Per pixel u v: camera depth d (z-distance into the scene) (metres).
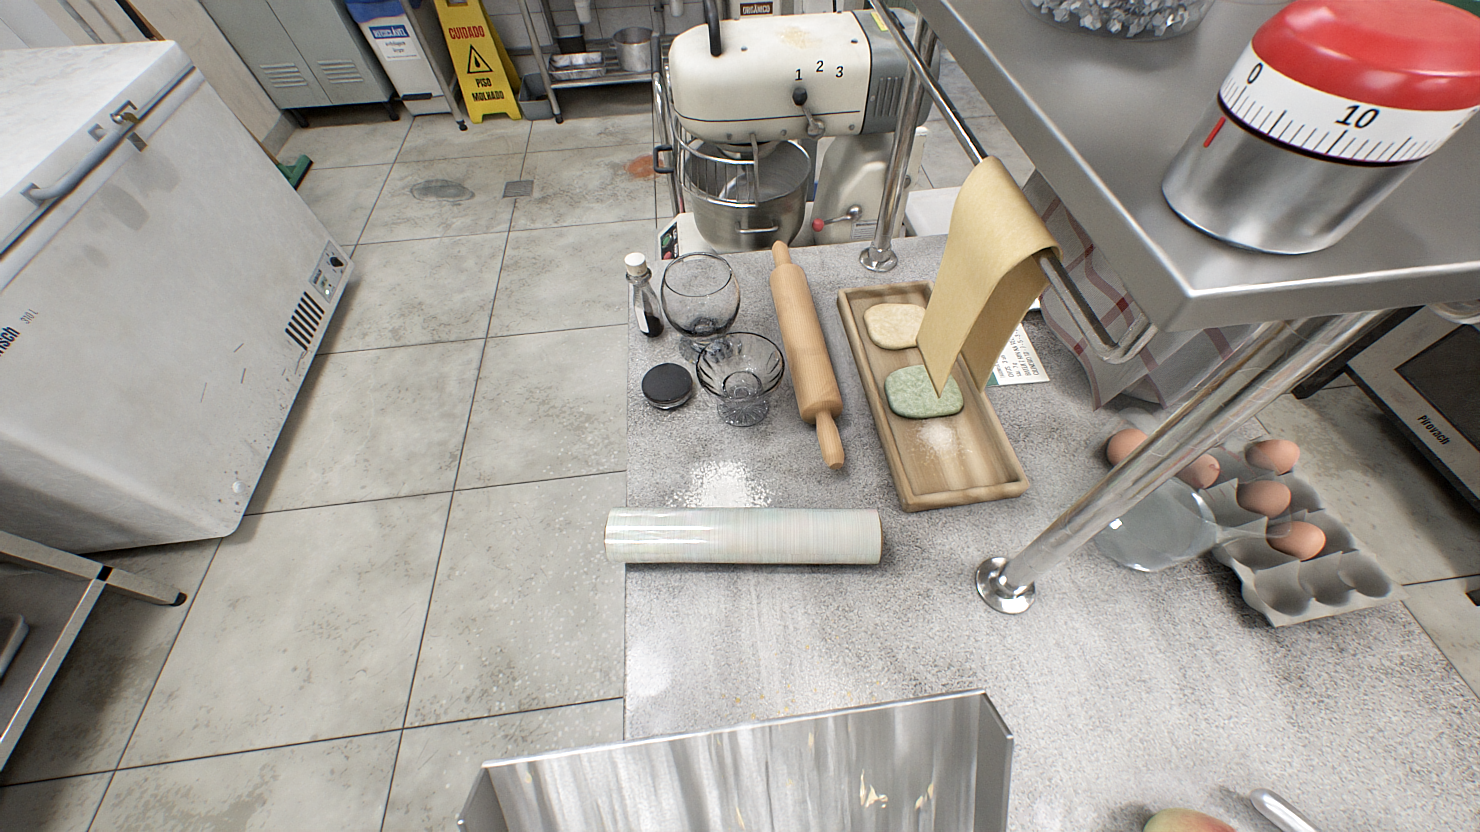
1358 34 0.149
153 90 1.428
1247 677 0.539
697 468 0.681
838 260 0.903
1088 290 0.507
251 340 1.643
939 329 0.414
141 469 1.296
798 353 0.708
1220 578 0.595
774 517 0.575
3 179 1.126
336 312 2.126
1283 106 0.161
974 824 0.245
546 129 2.898
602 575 1.519
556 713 1.326
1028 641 0.561
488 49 2.738
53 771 1.269
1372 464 1.692
